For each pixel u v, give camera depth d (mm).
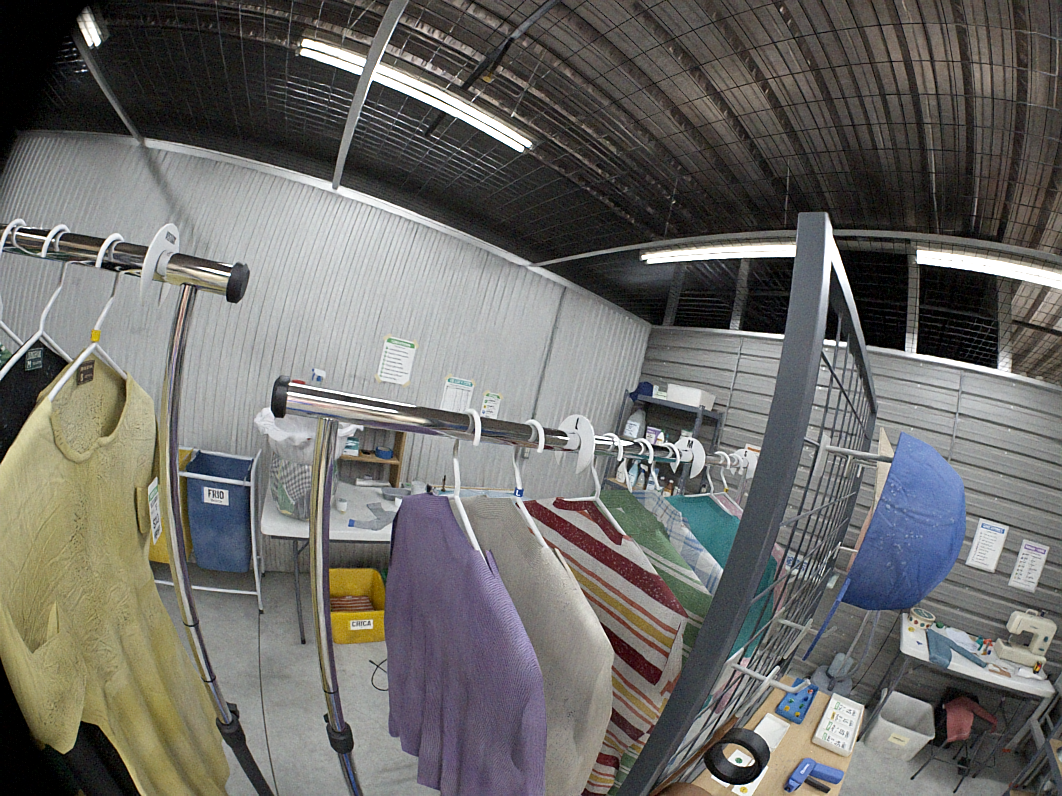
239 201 1194
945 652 1089
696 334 3318
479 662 340
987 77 436
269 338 1539
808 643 2123
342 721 338
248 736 625
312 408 295
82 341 587
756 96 1354
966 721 771
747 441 2807
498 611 327
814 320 227
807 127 1480
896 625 1689
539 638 411
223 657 888
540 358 2885
